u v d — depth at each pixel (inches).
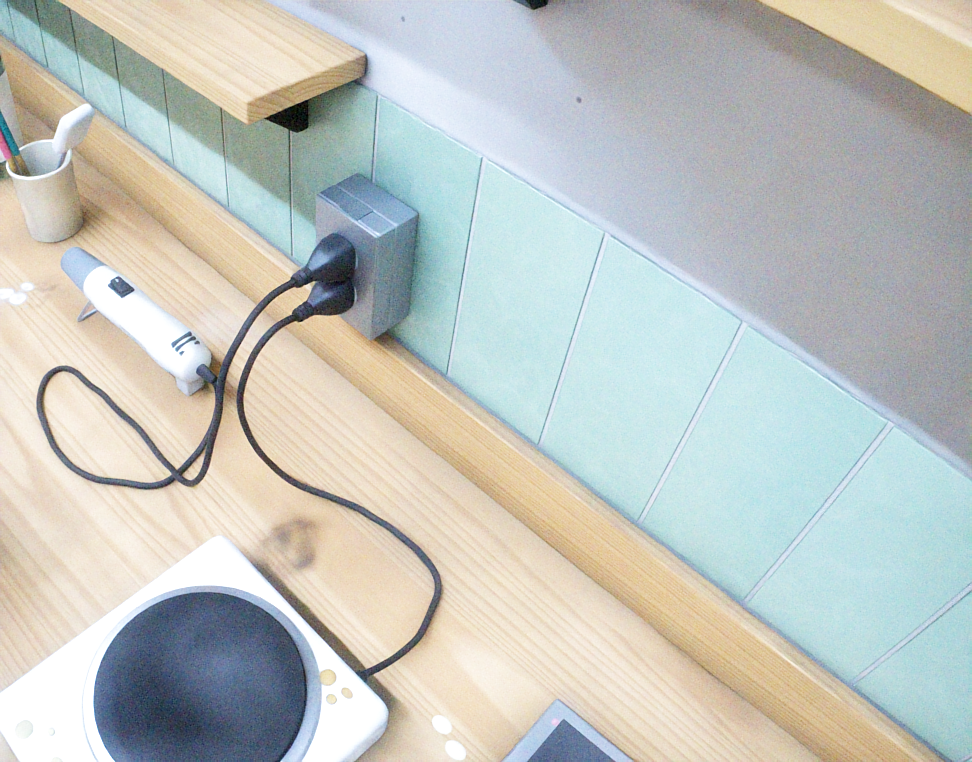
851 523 20.70
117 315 31.34
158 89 32.95
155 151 36.12
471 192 23.79
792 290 18.51
